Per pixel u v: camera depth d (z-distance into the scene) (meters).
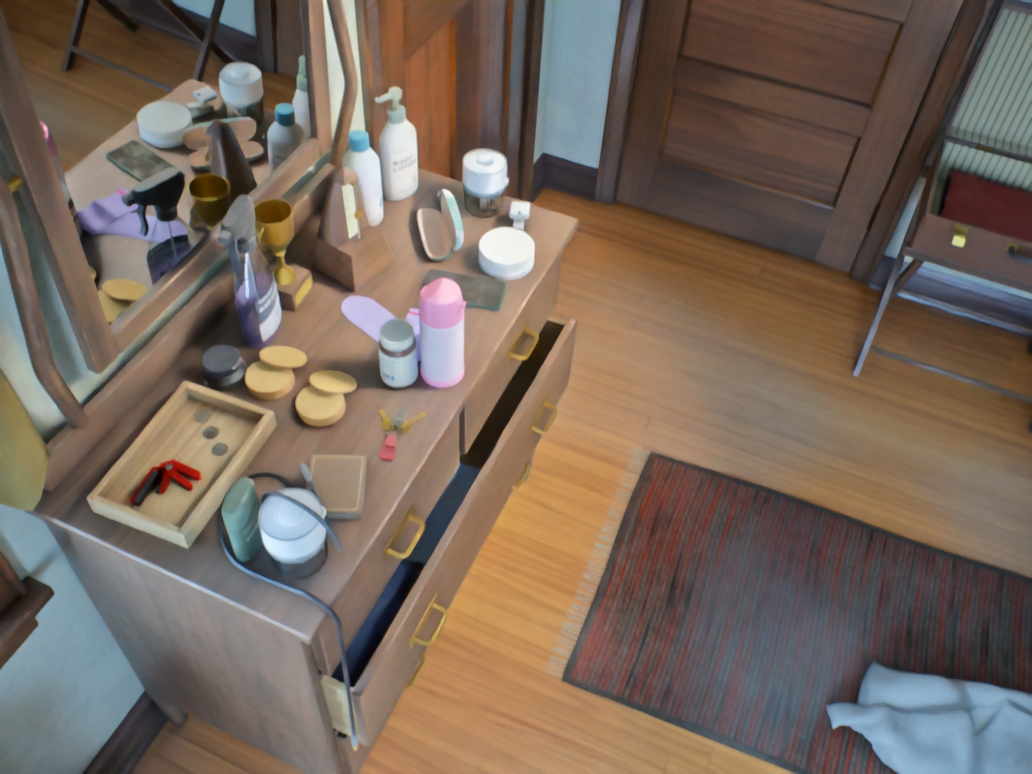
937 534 2.426
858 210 2.906
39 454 1.295
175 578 1.298
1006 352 2.880
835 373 2.787
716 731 2.050
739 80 2.778
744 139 2.917
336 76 1.820
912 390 2.756
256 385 1.505
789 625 2.228
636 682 2.116
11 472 1.211
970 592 2.311
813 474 2.534
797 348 2.848
